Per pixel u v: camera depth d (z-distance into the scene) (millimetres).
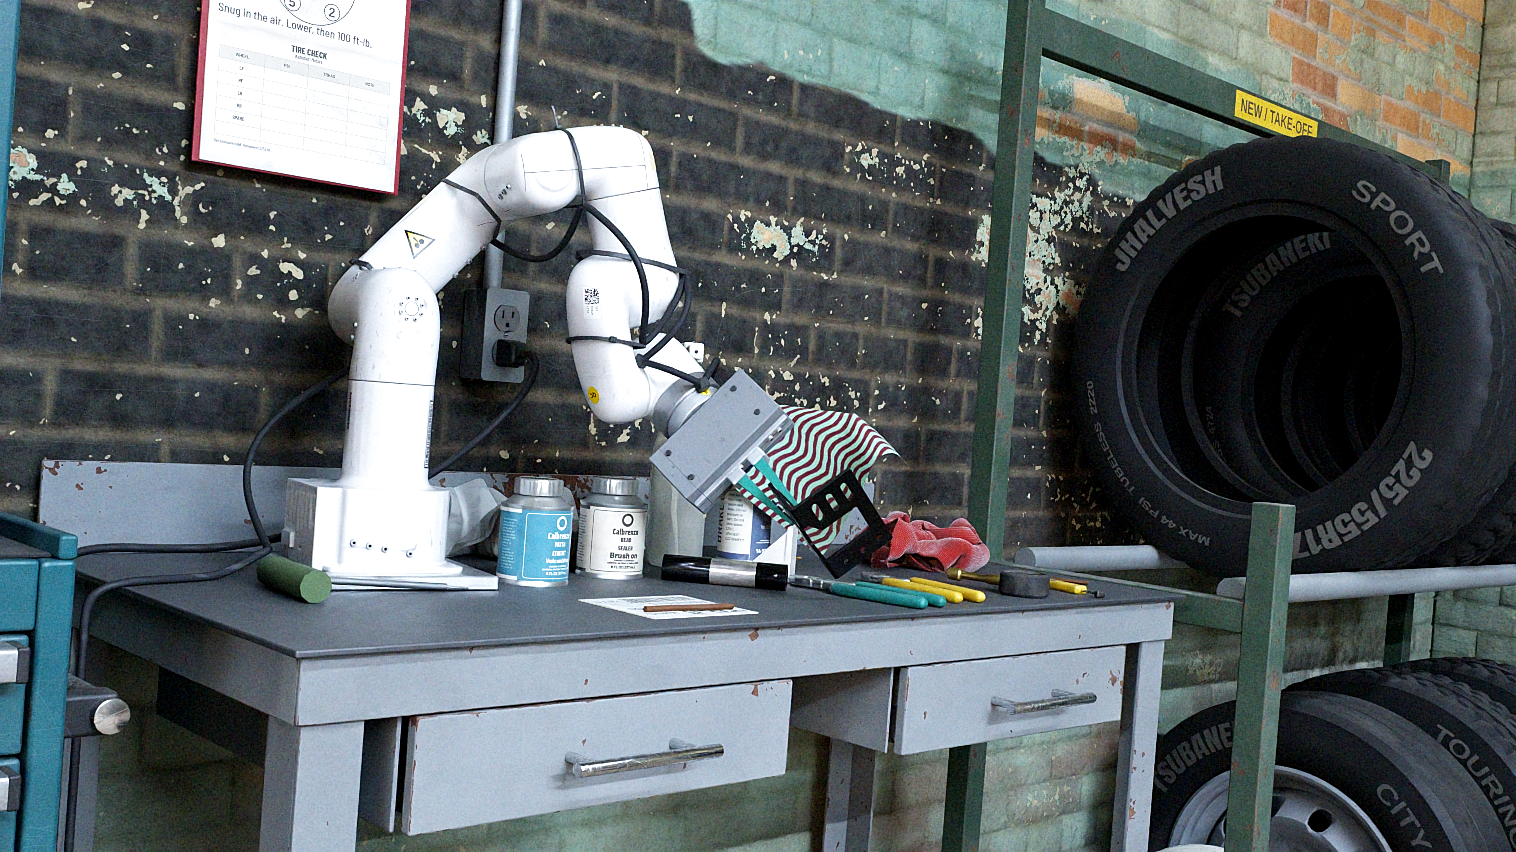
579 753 1213
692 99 1952
